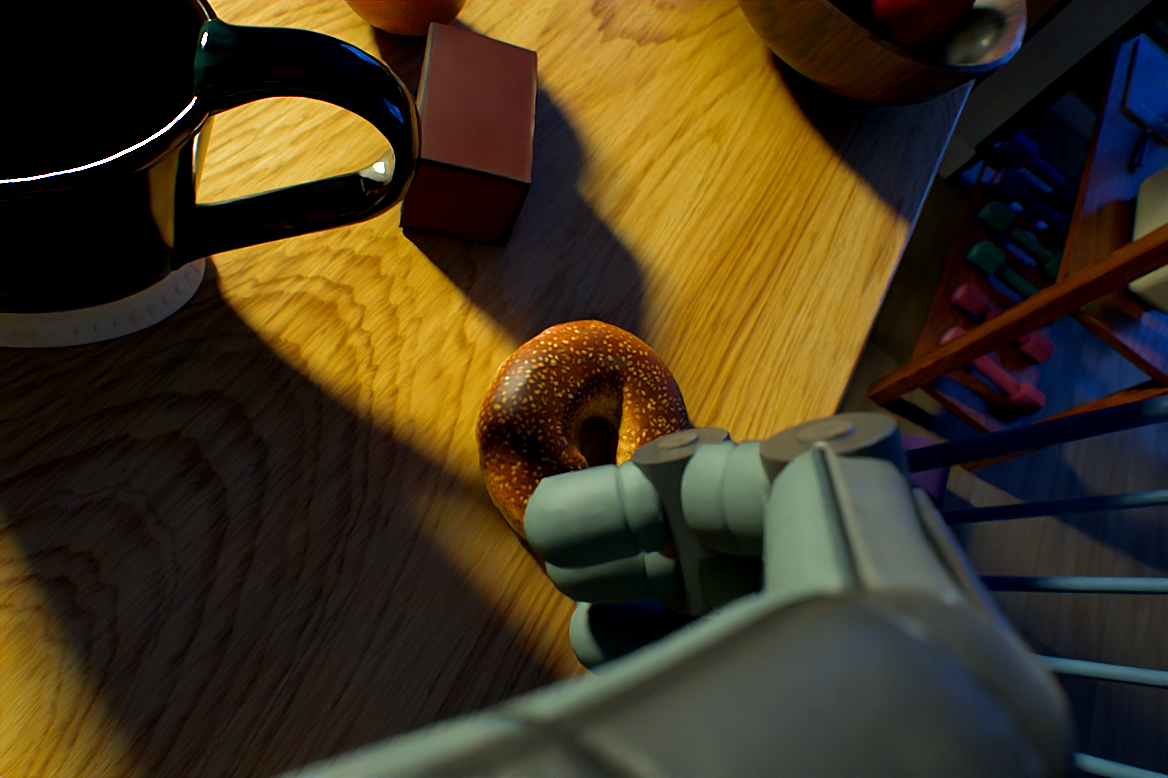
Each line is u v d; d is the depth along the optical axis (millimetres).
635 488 100
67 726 225
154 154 182
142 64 229
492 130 304
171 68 224
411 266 325
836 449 79
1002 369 1370
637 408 307
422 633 270
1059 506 572
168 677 239
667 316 363
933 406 1440
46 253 204
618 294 358
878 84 412
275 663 250
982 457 649
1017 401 1310
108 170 177
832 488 67
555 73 398
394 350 307
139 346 274
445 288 327
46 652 230
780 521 68
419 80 365
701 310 372
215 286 292
